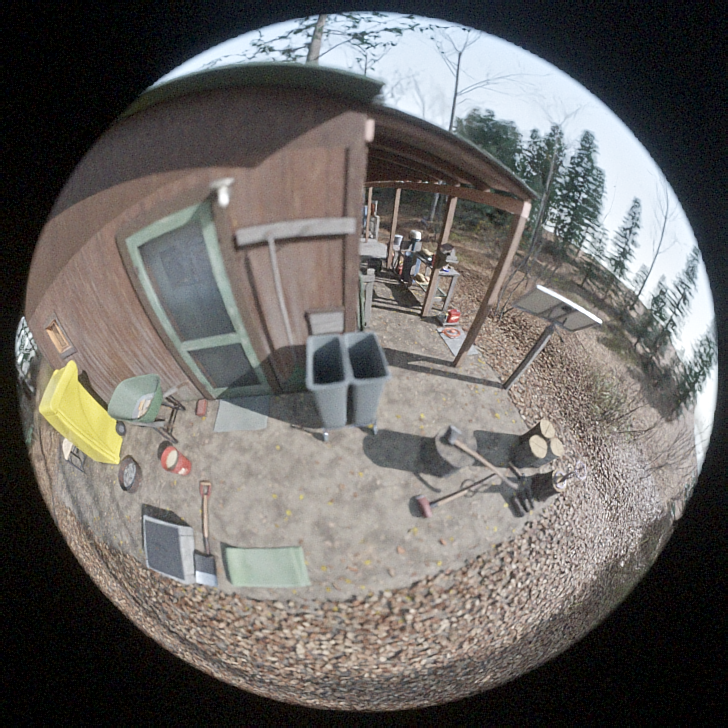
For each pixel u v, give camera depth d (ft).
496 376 8.552
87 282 1.737
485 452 6.040
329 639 1.847
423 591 3.071
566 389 9.054
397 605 2.742
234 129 1.532
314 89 1.303
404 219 32.376
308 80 1.007
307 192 2.998
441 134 2.335
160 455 4.659
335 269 4.412
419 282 12.362
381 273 15.089
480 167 2.898
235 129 1.541
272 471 5.281
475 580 3.073
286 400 7.051
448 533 4.279
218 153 1.794
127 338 3.640
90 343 2.845
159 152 1.048
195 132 1.182
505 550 3.574
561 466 5.528
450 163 4.087
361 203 3.363
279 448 5.806
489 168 2.894
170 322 3.962
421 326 10.617
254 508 4.412
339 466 5.638
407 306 11.876
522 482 5.150
